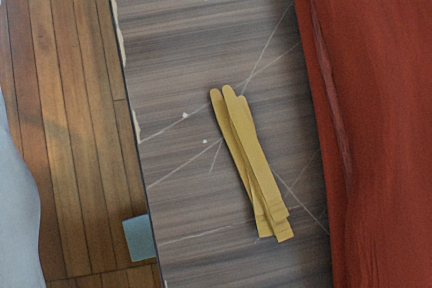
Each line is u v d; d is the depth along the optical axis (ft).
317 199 1.364
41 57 4.010
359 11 1.330
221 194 1.367
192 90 1.467
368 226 1.164
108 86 3.939
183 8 1.554
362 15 1.323
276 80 1.481
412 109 1.288
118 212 3.616
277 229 1.292
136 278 3.457
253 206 1.329
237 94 1.465
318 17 1.406
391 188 1.159
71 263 3.484
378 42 1.287
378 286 1.129
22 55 4.012
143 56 1.499
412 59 1.348
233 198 1.363
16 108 3.864
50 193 3.652
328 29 1.378
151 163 1.393
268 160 1.401
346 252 1.184
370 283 1.137
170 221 1.340
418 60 1.350
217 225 1.338
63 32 4.085
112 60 4.013
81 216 3.601
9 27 4.091
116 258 3.503
